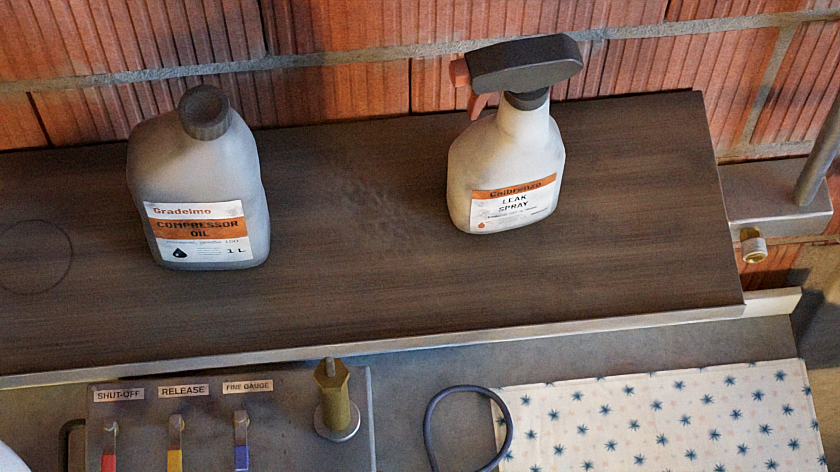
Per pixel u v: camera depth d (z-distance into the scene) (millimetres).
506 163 1344
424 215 1463
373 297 1430
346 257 1446
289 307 1426
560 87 1494
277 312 1424
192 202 1312
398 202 1468
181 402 1827
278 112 1483
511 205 1404
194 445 1806
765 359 1960
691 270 1441
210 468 1795
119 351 1409
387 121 1503
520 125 1303
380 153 1489
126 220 1461
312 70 1423
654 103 1511
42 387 1944
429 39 1396
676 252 1448
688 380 1947
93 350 1409
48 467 1903
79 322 1420
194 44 1363
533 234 1455
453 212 1433
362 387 1835
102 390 1832
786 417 1928
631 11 1388
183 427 1810
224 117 1230
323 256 1446
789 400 1937
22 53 1350
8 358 1406
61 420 1927
